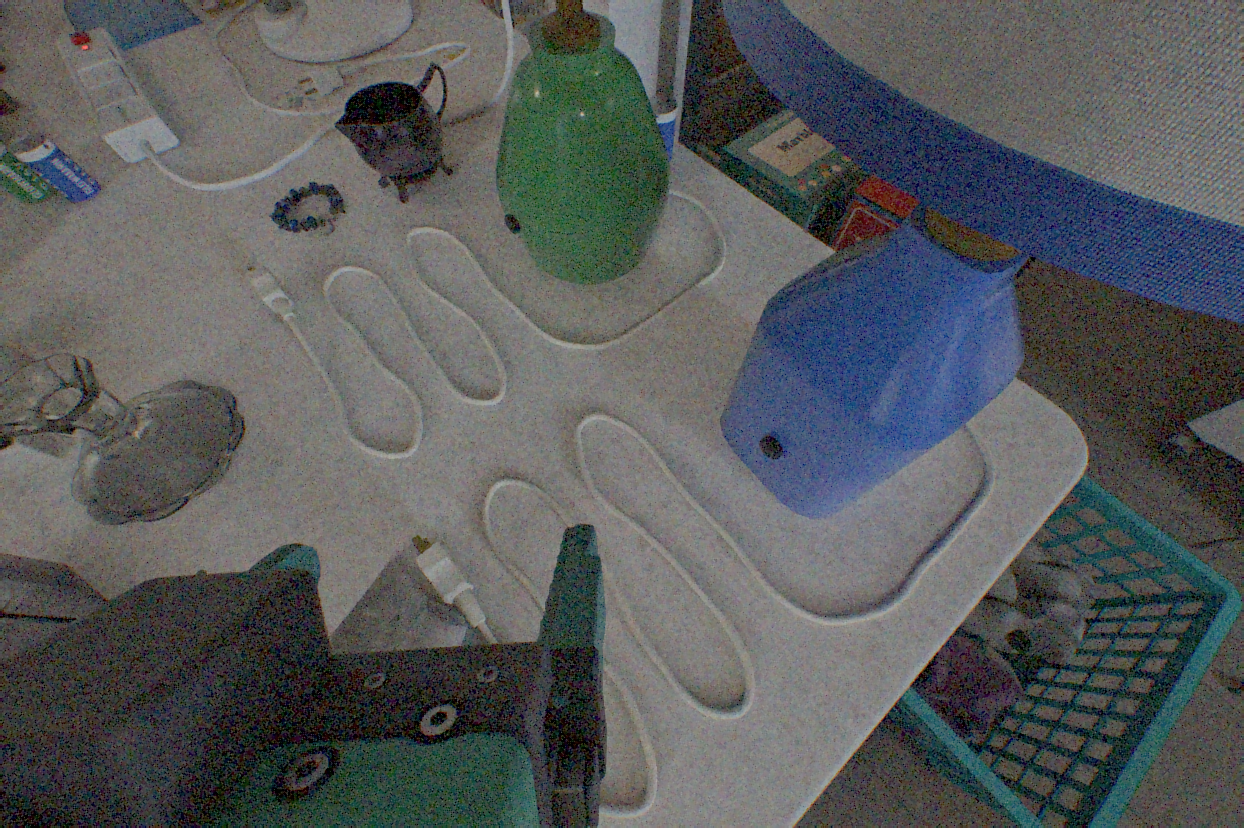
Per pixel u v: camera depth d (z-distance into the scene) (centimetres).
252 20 69.9
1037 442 36.9
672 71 68.4
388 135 44.0
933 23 8.0
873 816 83.8
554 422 38.3
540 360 41.1
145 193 52.1
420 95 47.2
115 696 5.7
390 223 49.4
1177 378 124.5
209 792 6.2
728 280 45.1
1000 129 8.0
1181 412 119.9
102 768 5.3
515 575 32.4
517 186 36.8
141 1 71.7
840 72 9.4
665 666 29.7
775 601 31.8
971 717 82.5
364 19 64.7
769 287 44.6
